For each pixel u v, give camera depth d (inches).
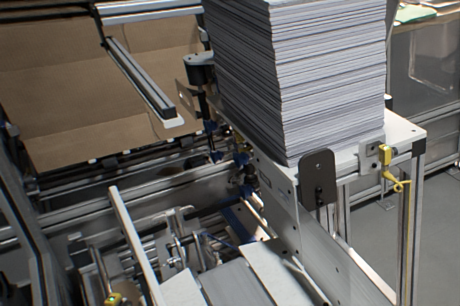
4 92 53.29
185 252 52.94
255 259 37.86
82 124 58.63
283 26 28.48
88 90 57.42
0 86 52.90
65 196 81.80
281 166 33.60
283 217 36.55
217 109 42.63
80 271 53.75
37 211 62.66
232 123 39.97
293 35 29.13
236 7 31.90
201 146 71.29
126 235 32.42
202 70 46.82
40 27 52.55
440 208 89.64
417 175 39.90
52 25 53.02
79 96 57.18
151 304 30.51
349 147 35.70
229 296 34.54
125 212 34.48
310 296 34.34
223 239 63.23
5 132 54.19
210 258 49.50
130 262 61.70
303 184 32.21
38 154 57.52
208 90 65.47
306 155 31.40
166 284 35.90
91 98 57.95
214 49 39.40
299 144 32.88
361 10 31.15
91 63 56.41
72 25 53.95
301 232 33.66
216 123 46.37
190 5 44.70
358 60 32.79
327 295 33.07
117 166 63.66
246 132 38.34
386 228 84.86
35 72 53.95
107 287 45.27
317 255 32.29
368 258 78.26
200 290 35.78
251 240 60.51
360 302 28.27
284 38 28.87
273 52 29.13
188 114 65.33
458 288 72.23
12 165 58.92
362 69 33.34
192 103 48.91
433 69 86.70
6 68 52.51
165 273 56.58
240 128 38.99
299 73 30.62
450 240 81.69
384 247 80.50
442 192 94.19
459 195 93.17
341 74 32.48
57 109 56.55
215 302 34.11
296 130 32.38
